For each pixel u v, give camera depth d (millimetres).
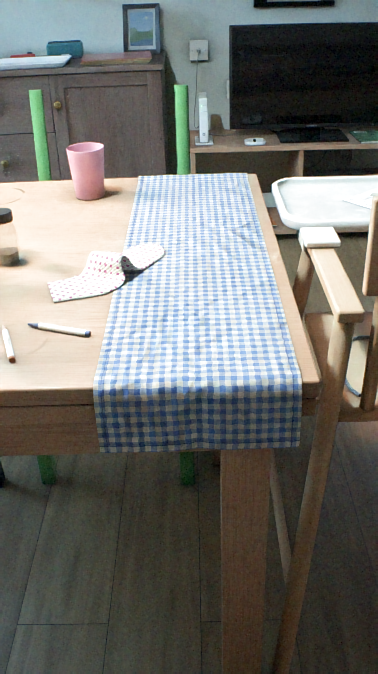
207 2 2841
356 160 3210
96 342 822
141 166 2809
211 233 1122
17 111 2677
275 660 1153
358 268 2738
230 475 857
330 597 1352
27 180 2829
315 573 1407
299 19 2878
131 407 739
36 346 818
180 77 3006
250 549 930
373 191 1299
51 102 2668
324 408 969
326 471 1007
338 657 1232
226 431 755
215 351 791
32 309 904
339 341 929
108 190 1350
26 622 1321
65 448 859
